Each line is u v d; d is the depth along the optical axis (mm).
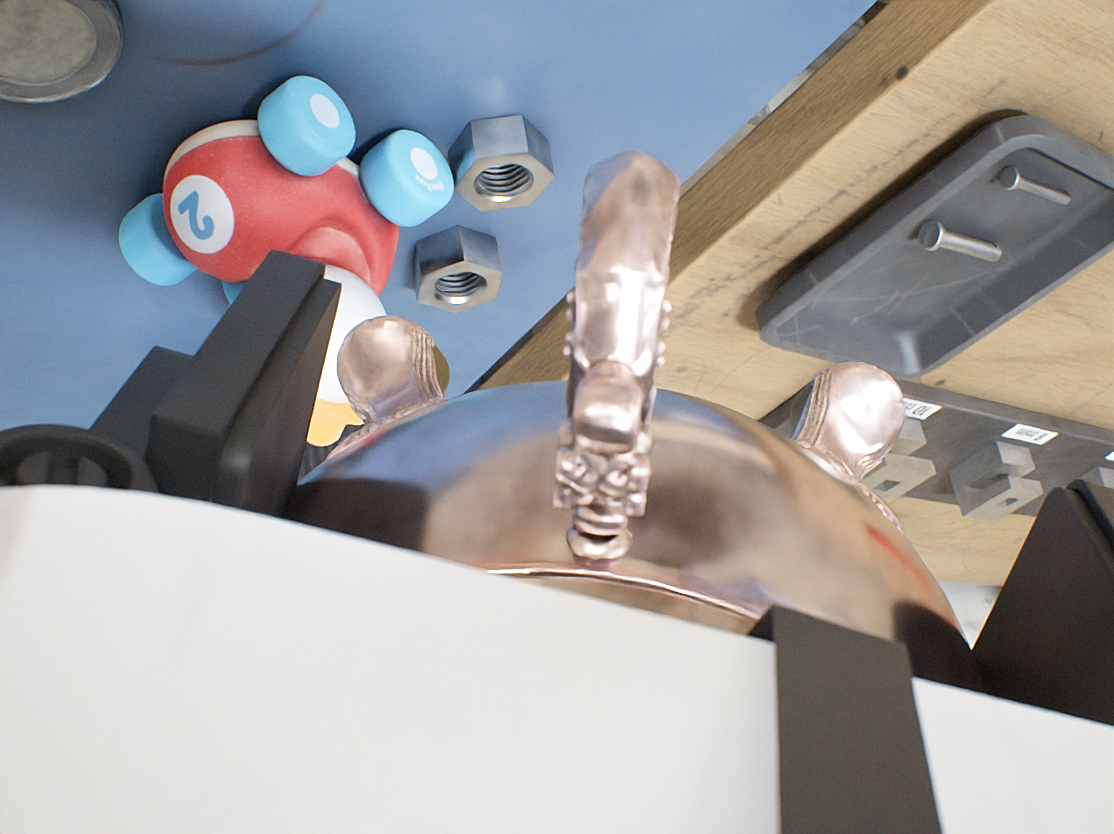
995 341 736
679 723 59
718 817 54
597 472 97
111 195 468
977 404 788
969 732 65
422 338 181
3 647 52
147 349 555
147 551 60
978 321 677
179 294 526
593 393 93
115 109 431
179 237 441
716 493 121
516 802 52
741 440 131
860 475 178
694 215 630
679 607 179
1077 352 765
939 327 694
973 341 685
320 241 457
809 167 574
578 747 56
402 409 172
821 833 51
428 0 415
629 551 113
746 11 442
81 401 581
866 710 62
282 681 55
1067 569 129
